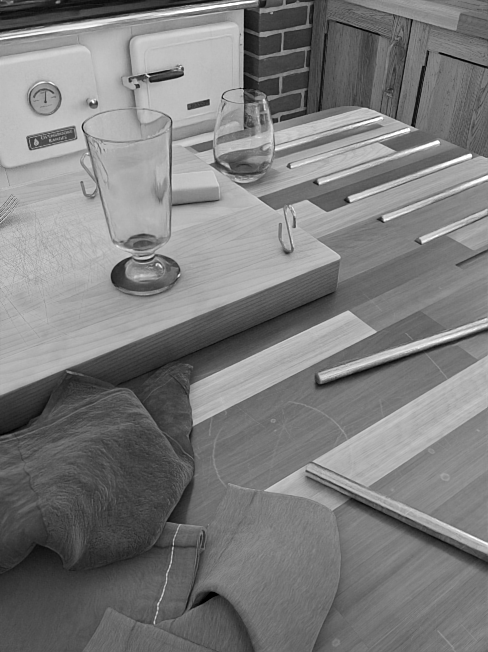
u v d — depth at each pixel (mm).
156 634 343
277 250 617
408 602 380
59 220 661
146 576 383
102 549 375
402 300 626
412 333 585
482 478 453
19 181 1886
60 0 1728
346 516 427
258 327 590
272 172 860
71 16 1691
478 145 1779
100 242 626
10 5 1667
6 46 1661
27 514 358
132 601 369
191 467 450
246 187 823
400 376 538
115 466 412
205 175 704
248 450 473
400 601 380
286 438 482
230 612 349
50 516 354
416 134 973
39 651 351
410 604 379
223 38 1971
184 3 1858
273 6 2027
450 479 453
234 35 1988
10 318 528
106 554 375
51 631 358
